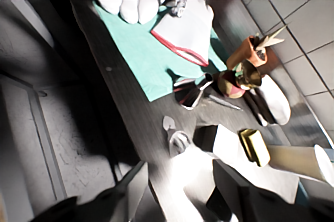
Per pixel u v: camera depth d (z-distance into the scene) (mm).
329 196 393
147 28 263
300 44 318
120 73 198
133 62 214
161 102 217
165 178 176
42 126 659
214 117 273
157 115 205
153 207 893
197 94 218
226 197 62
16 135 688
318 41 292
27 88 665
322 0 266
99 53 192
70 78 916
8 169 136
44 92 792
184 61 286
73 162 765
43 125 663
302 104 351
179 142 201
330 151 273
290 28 323
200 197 192
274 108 309
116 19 229
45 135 653
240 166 260
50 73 865
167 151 192
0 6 856
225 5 428
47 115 781
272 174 307
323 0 265
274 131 391
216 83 323
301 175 254
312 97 337
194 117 244
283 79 367
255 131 293
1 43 791
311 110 342
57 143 759
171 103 228
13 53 803
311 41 301
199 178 203
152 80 222
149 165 171
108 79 185
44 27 421
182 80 233
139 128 182
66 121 817
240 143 287
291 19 315
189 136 222
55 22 1001
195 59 297
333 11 260
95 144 852
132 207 57
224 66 373
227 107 310
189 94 218
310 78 326
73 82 802
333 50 278
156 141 188
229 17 432
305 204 451
